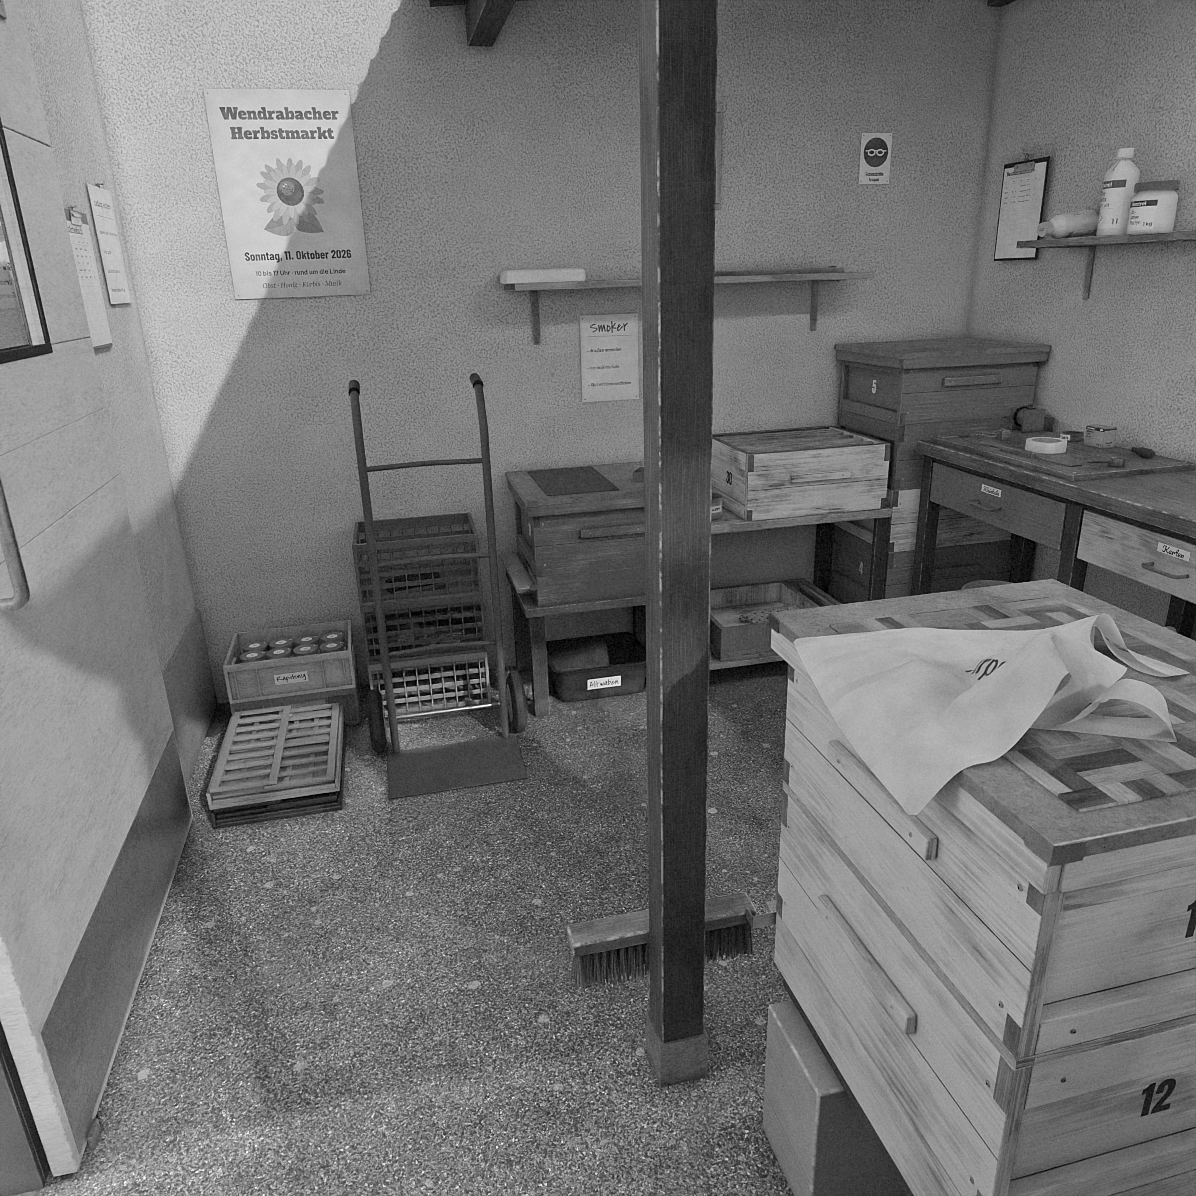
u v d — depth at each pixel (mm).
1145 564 2118
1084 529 2329
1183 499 2143
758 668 3335
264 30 2586
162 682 2324
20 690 1476
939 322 3380
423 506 3147
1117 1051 869
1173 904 847
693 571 1309
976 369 2989
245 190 2702
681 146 1114
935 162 3177
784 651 1210
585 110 2855
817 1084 1300
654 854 1508
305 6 2590
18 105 1743
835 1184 1358
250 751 2703
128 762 1983
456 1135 1547
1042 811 770
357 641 3251
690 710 1385
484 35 2604
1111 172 2495
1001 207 3131
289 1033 1771
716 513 2997
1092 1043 856
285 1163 1506
